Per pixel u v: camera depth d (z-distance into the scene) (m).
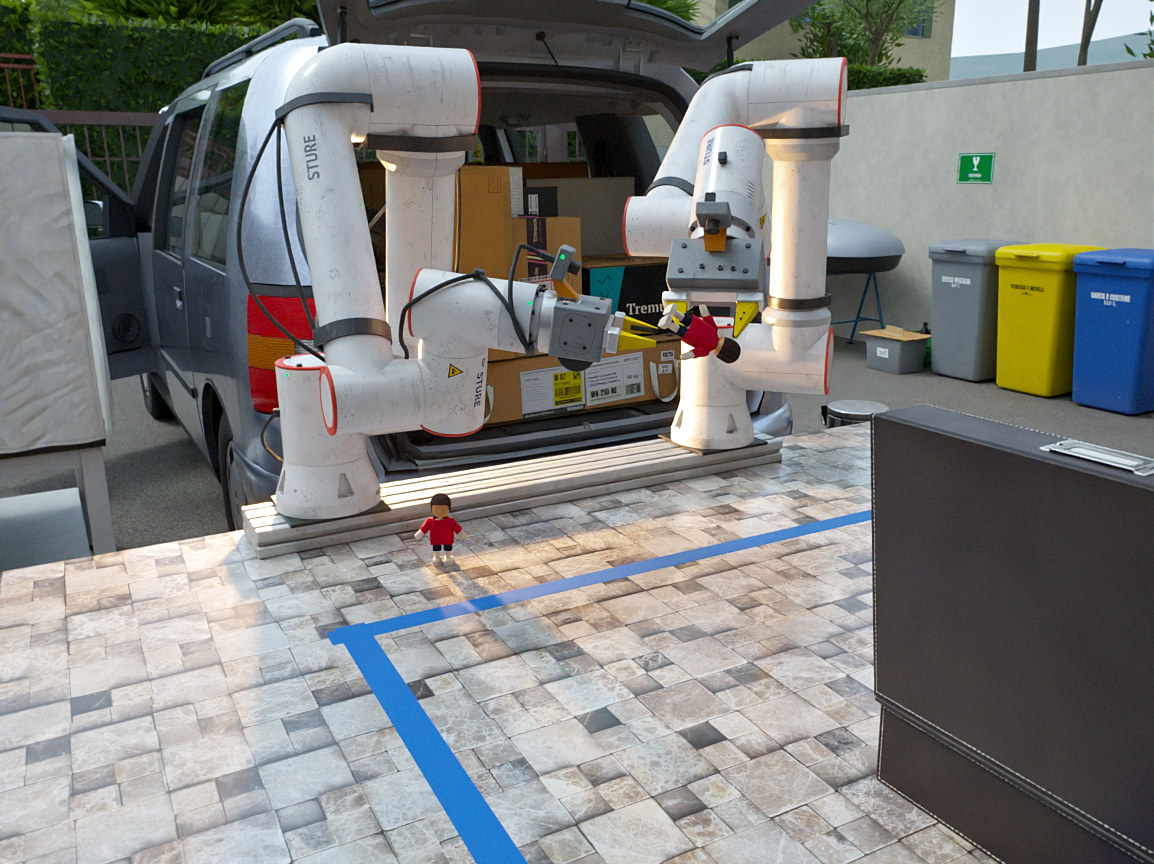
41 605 1.199
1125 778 0.631
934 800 0.789
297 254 2.454
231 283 2.624
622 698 0.974
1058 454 0.634
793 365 1.610
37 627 1.141
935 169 7.029
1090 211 6.062
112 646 1.093
